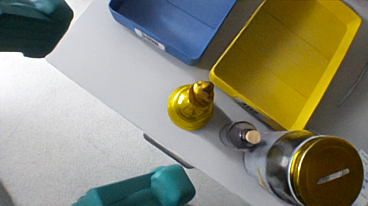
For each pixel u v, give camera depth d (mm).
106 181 1187
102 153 1206
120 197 62
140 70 351
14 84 1218
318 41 375
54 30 102
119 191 63
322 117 363
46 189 1154
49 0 96
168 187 75
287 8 379
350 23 374
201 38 359
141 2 360
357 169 188
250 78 356
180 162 460
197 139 342
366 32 394
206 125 346
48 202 1145
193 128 339
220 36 369
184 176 81
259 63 360
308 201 181
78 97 1237
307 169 184
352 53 385
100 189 59
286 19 376
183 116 298
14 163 1158
